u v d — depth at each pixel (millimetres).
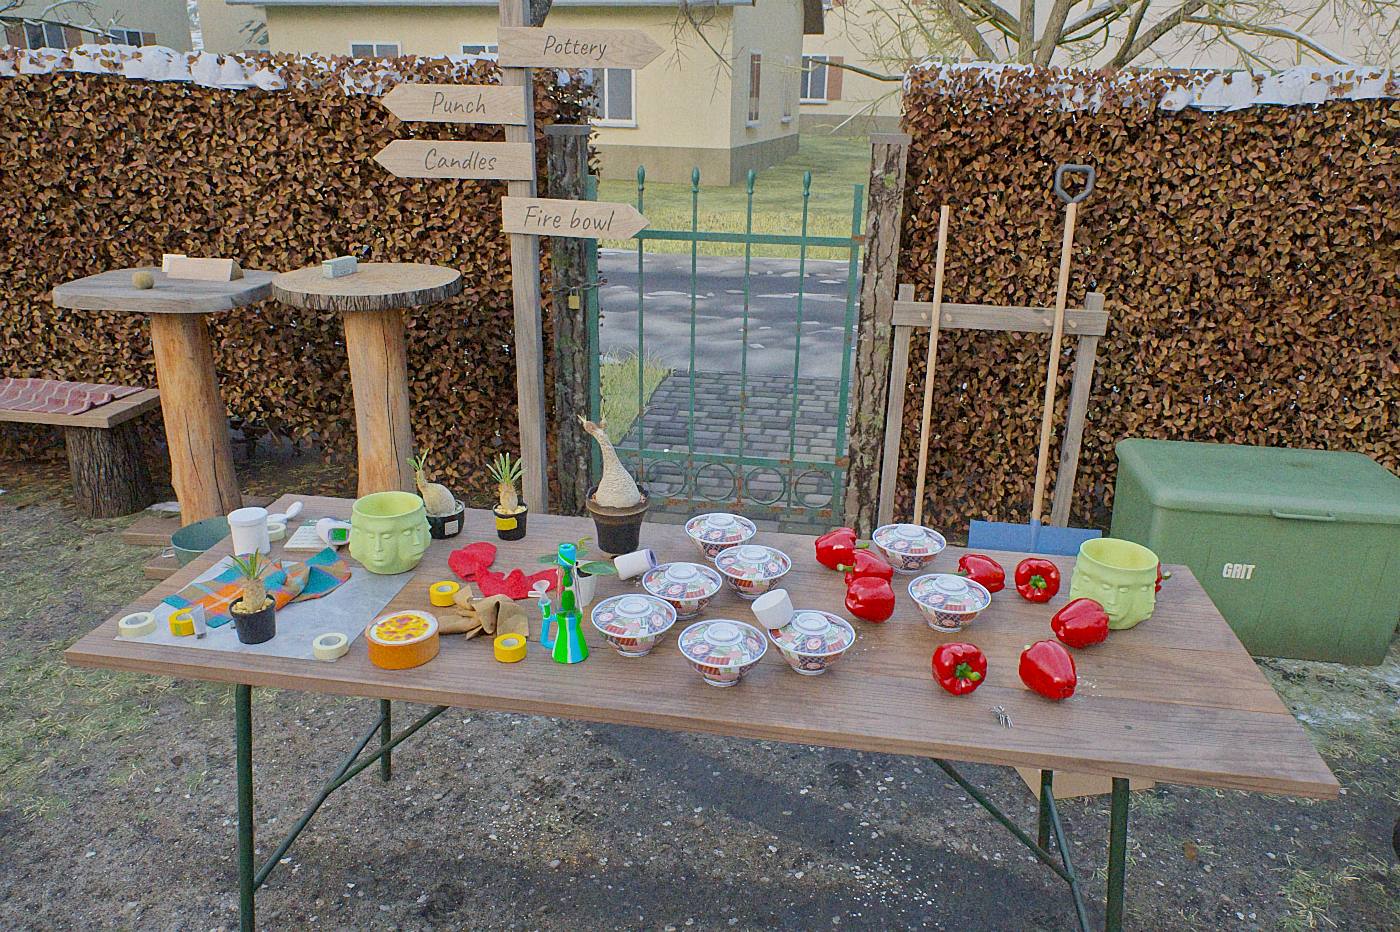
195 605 1798
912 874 2244
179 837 2307
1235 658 1705
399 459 3516
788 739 1503
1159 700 1581
